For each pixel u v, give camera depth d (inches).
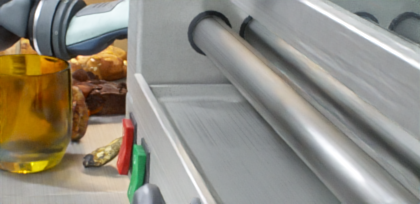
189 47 26.58
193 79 26.85
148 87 24.91
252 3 14.32
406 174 16.18
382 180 14.15
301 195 19.91
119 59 42.62
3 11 33.21
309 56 11.70
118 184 29.90
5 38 33.86
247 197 19.66
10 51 45.71
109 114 37.30
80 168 31.17
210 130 24.06
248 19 26.66
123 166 26.60
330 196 19.94
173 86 26.49
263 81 20.01
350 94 19.22
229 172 21.09
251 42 26.11
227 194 19.77
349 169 14.97
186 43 26.53
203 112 25.62
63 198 28.54
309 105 17.89
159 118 22.22
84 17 32.79
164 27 26.27
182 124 24.46
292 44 12.38
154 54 26.42
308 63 21.80
